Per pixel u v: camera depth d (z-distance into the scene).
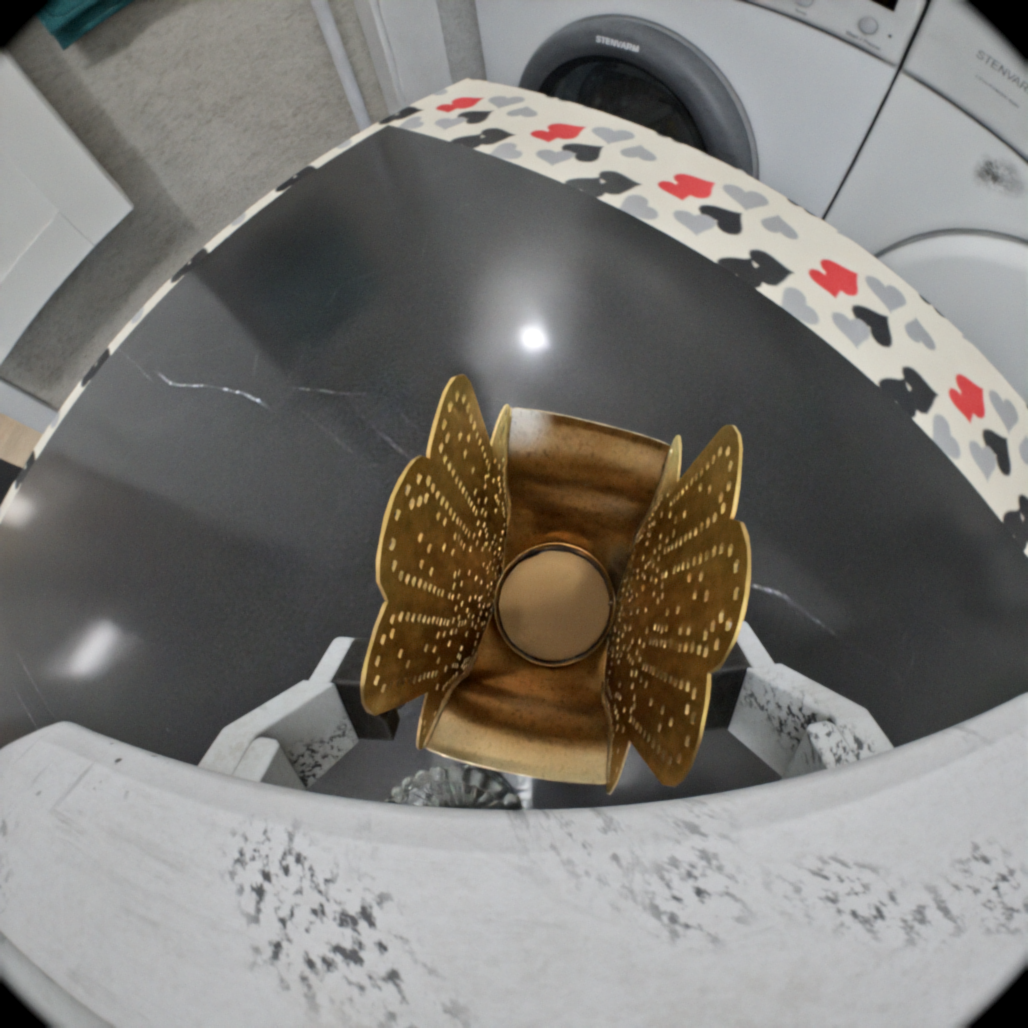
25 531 0.259
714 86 0.357
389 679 0.080
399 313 0.261
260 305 0.281
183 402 0.265
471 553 0.131
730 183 0.277
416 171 0.309
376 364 0.251
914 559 0.187
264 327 0.273
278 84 0.428
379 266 0.276
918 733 0.161
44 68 0.163
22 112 0.151
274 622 0.215
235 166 0.494
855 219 0.386
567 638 0.197
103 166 0.332
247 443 0.247
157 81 0.297
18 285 0.277
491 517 0.151
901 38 0.160
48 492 0.265
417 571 0.085
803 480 0.207
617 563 0.191
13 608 0.240
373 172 0.316
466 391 0.092
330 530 0.225
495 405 0.235
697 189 0.276
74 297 0.428
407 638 0.086
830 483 0.205
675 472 0.124
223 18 0.283
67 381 0.501
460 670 0.151
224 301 0.289
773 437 0.215
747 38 0.284
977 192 0.225
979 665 0.164
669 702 0.080
